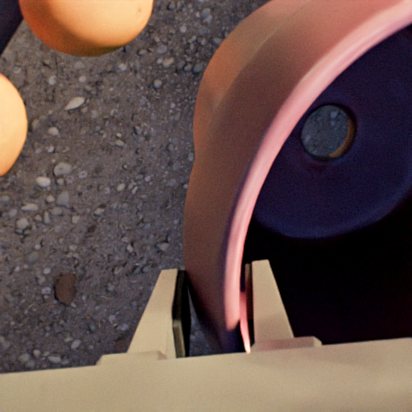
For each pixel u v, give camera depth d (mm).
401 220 389
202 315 277
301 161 379
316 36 253
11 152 653
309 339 231
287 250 381
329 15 257
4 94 647
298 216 386
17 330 1944
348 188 387
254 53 273
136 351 243
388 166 388
